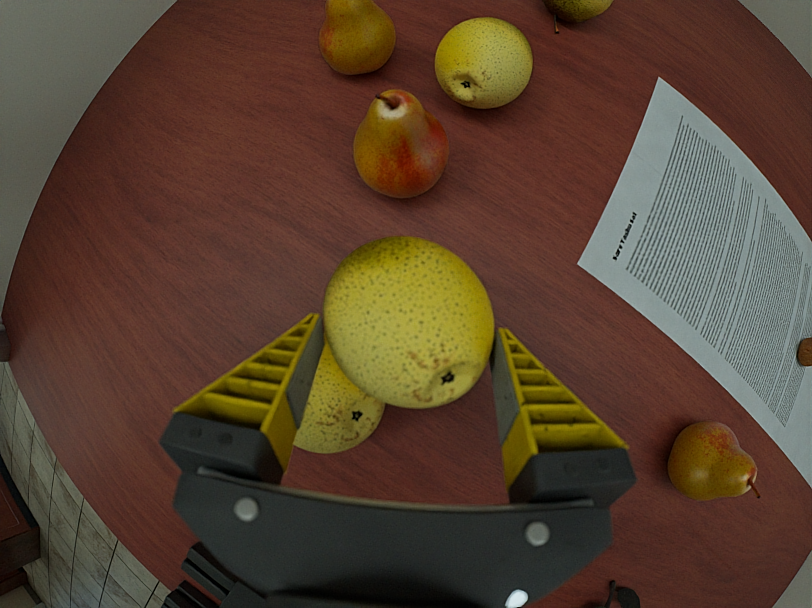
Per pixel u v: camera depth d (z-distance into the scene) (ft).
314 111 0.887
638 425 0.748
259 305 0.846
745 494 0.674
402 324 0.388
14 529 2.998
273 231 0.861
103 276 0.903
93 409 0.867
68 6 0.549
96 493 0.841
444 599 0.174
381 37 0.727
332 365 0.573
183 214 0.891
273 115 0.897
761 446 0.687
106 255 0.910
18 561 2.822
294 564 0.188
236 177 0.886
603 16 0.861
